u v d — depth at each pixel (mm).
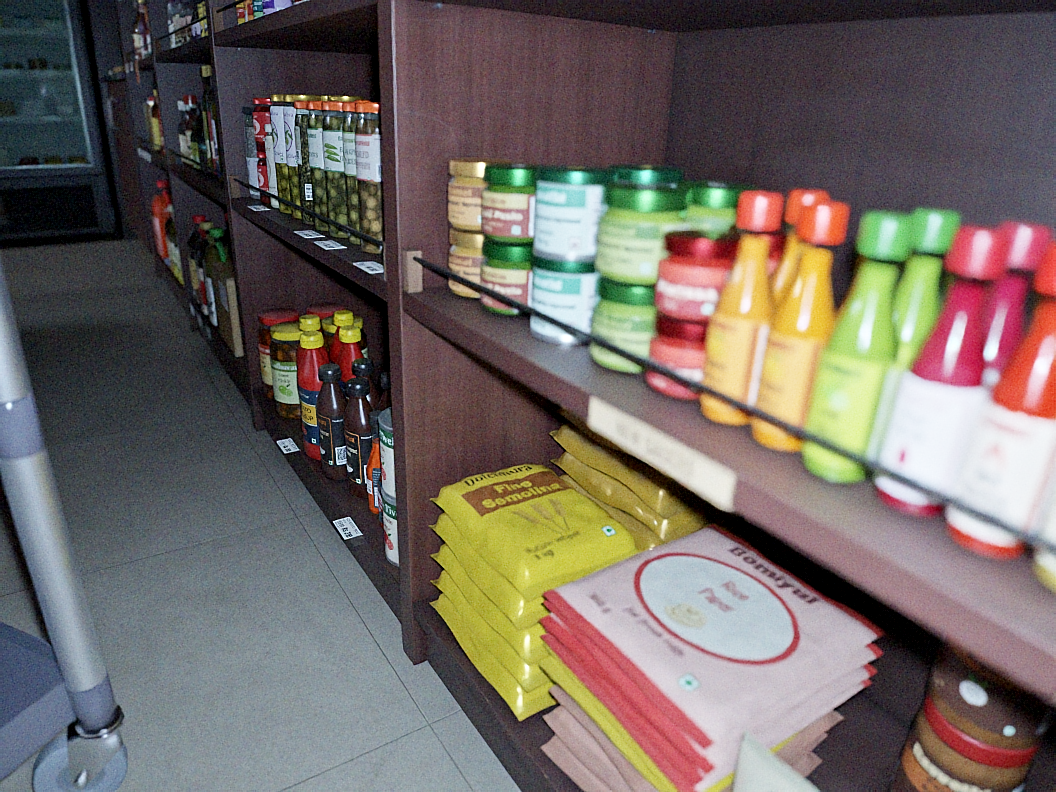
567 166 646
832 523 384
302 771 867
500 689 832
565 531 808
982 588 333
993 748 595
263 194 1442
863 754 776
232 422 1795
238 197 1523
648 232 538
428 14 727
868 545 366
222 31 1328
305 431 1366
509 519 824
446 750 907
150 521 1365
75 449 1626
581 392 557
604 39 854
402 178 774
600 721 669
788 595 697
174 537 1319
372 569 1201
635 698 604
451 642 925
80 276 3161
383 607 1162
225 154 1493
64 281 3070
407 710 965
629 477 878
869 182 733
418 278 810
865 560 368
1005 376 337
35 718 724
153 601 1148
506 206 684
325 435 1277
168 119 2190
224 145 1486
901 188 705
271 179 1371
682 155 944
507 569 773
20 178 3570
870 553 365
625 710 627
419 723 945
